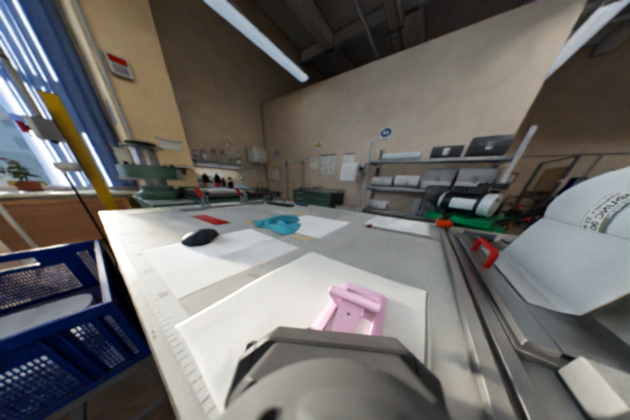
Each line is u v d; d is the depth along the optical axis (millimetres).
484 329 184
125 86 1425
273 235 470
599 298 189
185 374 130
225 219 624
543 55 1232
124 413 523
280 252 360
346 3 2395
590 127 3126
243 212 770
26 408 296
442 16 2511
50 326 284
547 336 157
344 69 3524
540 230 327
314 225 598
